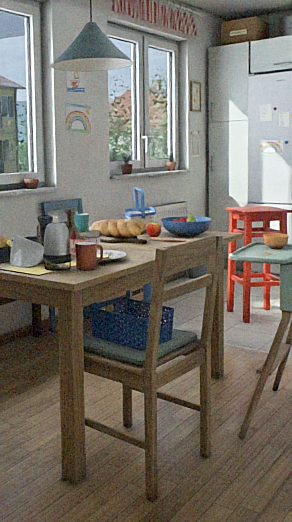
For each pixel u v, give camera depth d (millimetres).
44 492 1973
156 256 1808
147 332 2007
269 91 5089
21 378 2996
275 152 5096
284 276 2257
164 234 2927
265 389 2775
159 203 4973
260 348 3353
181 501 1901
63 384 2014
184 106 5326
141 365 1905
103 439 2330
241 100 5337
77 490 1980
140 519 1814
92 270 2061
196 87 5404
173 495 1936
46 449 2263
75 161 4052
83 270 2059
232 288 4108
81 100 4078
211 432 2364
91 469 2110
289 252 2455
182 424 2441
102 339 2139
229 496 1922
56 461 2172
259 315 4026
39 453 2234
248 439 2298
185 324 3862
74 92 4011
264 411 2542
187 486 1986
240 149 5382
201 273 5220
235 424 2428
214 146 5551
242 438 2300
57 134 3890
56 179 3900
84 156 4130
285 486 1970
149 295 4348
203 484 1995
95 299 2065
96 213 4268
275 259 2244
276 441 2277
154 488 1900
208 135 5655
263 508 1852
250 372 2994
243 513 1830
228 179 5484
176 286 1908
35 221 3752
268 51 5156
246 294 3836
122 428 2419
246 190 5376
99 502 1908
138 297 4147
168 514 1835
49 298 2025
